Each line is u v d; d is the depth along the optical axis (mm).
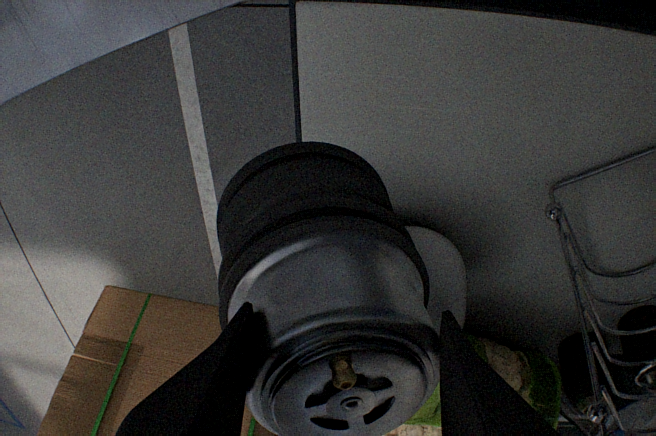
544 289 408
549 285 404
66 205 1719
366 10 284
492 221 370
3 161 1624
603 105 300
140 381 1708
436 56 297
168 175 1578
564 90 298
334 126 336
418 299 209
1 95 340
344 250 210
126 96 1410
